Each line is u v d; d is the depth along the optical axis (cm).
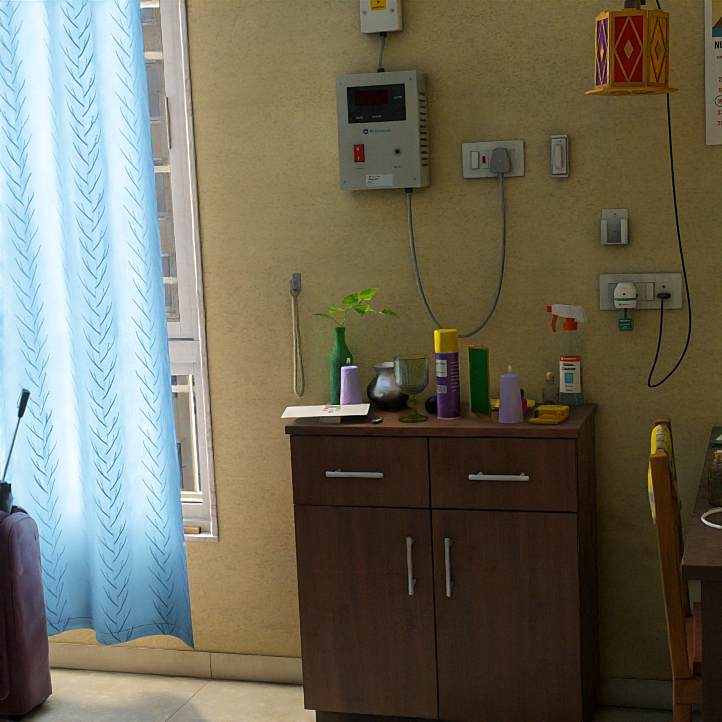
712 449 308.4
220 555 383.3
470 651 329.5
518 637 325.5
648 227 336.7
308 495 335.7
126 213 367.9
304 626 341.2
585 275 342.8
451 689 332.3
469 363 334.0
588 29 334.0
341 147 345.4
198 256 371.4
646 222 336.7
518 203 345.0
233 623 385.2
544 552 320.6
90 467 371.2
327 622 339.2
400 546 330.8
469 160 346.2
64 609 389.1
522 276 347.4
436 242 352.6
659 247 336.6
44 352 378.6
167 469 372.8
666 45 311.7
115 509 373.4
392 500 329.6
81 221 361.7
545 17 336.5
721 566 220.4
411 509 328.6
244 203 366.1
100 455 370.1
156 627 382.8
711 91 327.2
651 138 333.4
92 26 358.0
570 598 320.5
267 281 367.4
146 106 351.2
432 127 348.5
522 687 327.0
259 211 365.2
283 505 375.6
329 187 358.7
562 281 344.7
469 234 349.8
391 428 326.4
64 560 387.7
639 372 342.5
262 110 360.9
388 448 328.0
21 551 359.7
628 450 346.1
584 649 327.1
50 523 383.6
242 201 366.2
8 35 364.0
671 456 278.8
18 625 359.6
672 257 336.1
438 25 344.3
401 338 359.0
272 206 364.0
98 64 360.4
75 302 366.6
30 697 363.8
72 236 363.5
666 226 335.4
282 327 368.1
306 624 340.9
